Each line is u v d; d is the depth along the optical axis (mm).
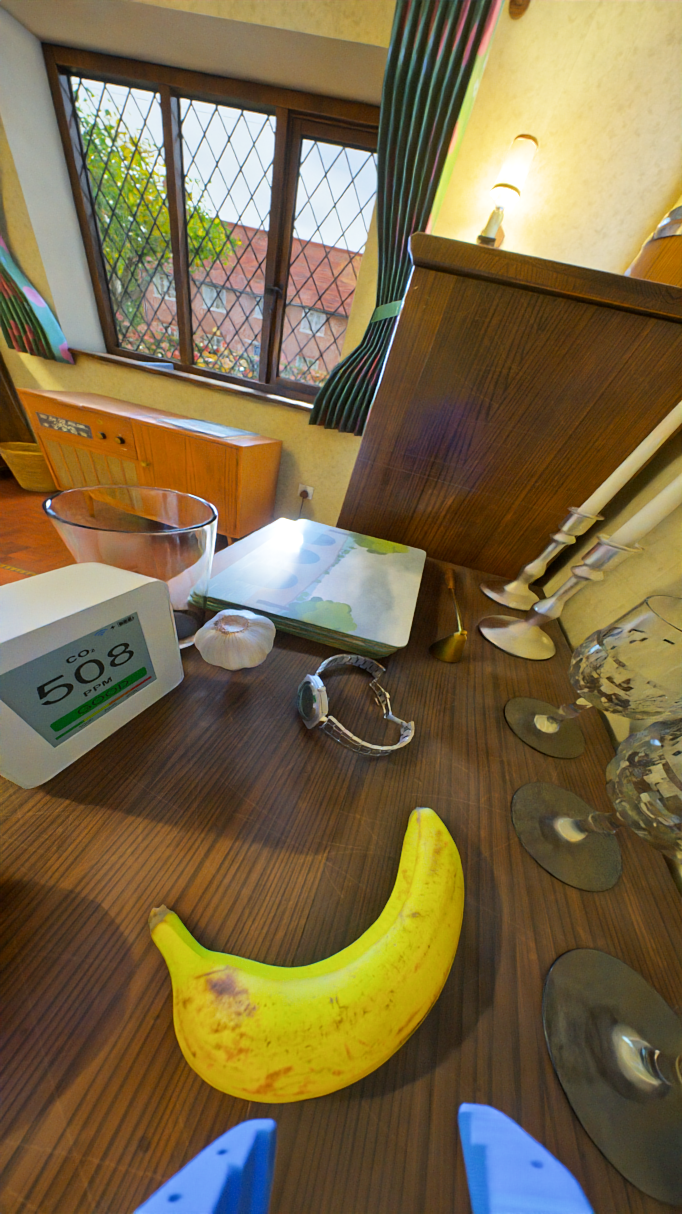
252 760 218
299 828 191
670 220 411
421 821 192
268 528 541
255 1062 110
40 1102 109
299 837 187
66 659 151
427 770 237
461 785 233
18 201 1338
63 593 150
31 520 1752
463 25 838
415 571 454
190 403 1735
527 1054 138
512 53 891
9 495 1934
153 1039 123
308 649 318
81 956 136
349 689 286
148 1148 106
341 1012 121
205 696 251
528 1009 149
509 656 376
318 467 1813
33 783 176
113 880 157
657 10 812
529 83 915
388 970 133
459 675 331
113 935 143
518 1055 138
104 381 1760
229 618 233
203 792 196
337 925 160
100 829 172
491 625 406
